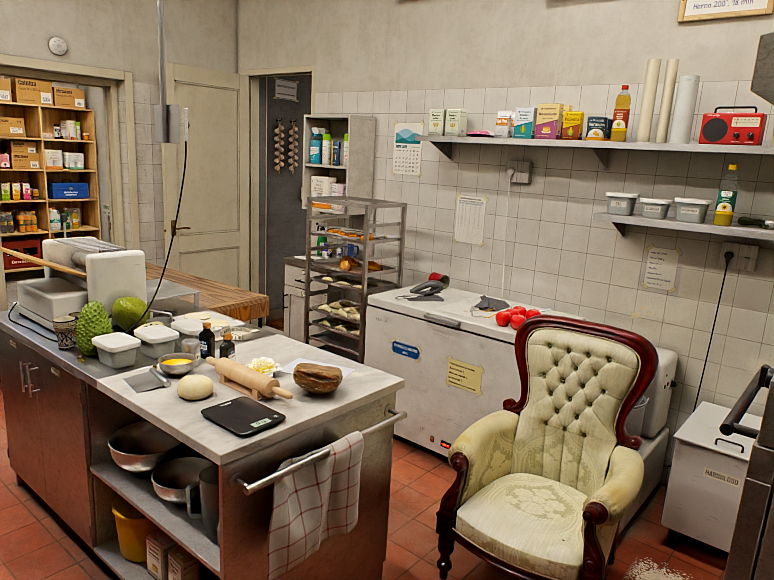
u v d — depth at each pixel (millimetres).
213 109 4738
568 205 3329
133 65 4347
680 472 2602
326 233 3682
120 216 4599
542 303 3519
